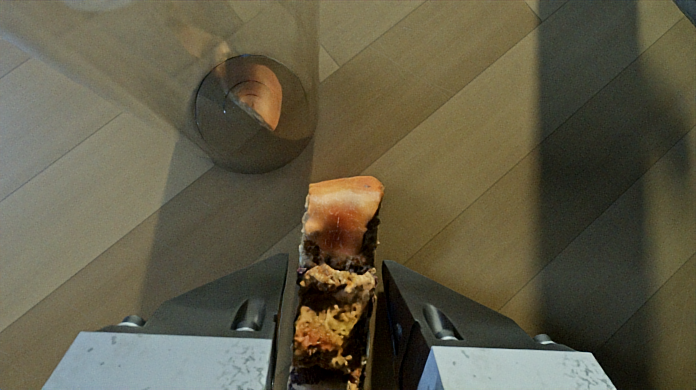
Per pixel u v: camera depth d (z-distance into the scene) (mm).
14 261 153
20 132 158
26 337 150
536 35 180
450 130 172
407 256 165
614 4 184
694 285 174
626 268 172
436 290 132
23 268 153
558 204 172
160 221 159
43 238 154
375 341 161
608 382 91
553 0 182
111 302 154
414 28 175
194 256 158
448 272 166
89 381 76
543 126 176
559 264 170
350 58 172
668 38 185
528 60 178
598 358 167
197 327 94
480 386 86
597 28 182
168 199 160
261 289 119
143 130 162
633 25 184
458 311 117
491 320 114
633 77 181
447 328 111
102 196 158
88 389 75
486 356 93
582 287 170
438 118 172
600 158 176
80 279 154
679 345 170
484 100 175
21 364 149
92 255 155
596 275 171
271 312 105
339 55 171
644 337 170
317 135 167
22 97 159
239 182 163
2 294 151
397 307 129
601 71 180
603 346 168
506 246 169
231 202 162
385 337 161
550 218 172
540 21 181
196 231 159
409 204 167
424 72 174
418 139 170
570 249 171
